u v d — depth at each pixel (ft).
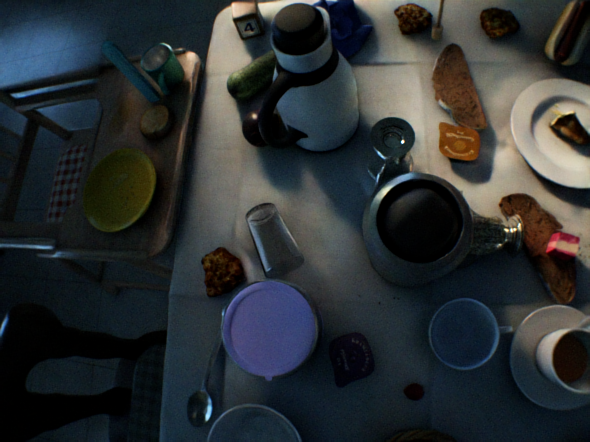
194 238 2.050
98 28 6.402
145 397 2.724
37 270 5.098
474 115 1.918
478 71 2.033
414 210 1.360
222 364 1.828
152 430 2.631
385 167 1.796
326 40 1.408
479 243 1.591
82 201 2.214
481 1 2.173
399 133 1.707
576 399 1.438
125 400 2.823
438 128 1.977
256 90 2.163
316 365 1.749
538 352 1.474
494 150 1.887
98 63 6.093
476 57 2.062
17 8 7.242
